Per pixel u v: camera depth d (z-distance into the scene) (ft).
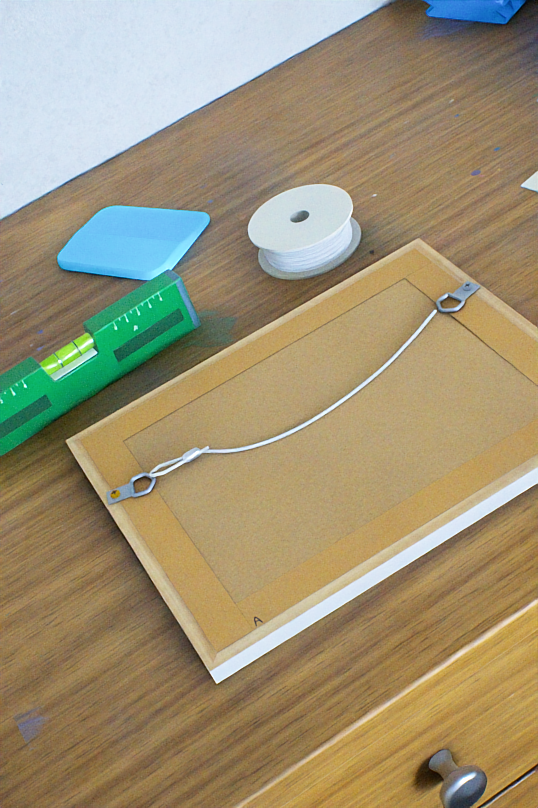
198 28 3.947
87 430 2.988
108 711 2.427
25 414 3.060
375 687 2.291
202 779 2.257
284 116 3.872
